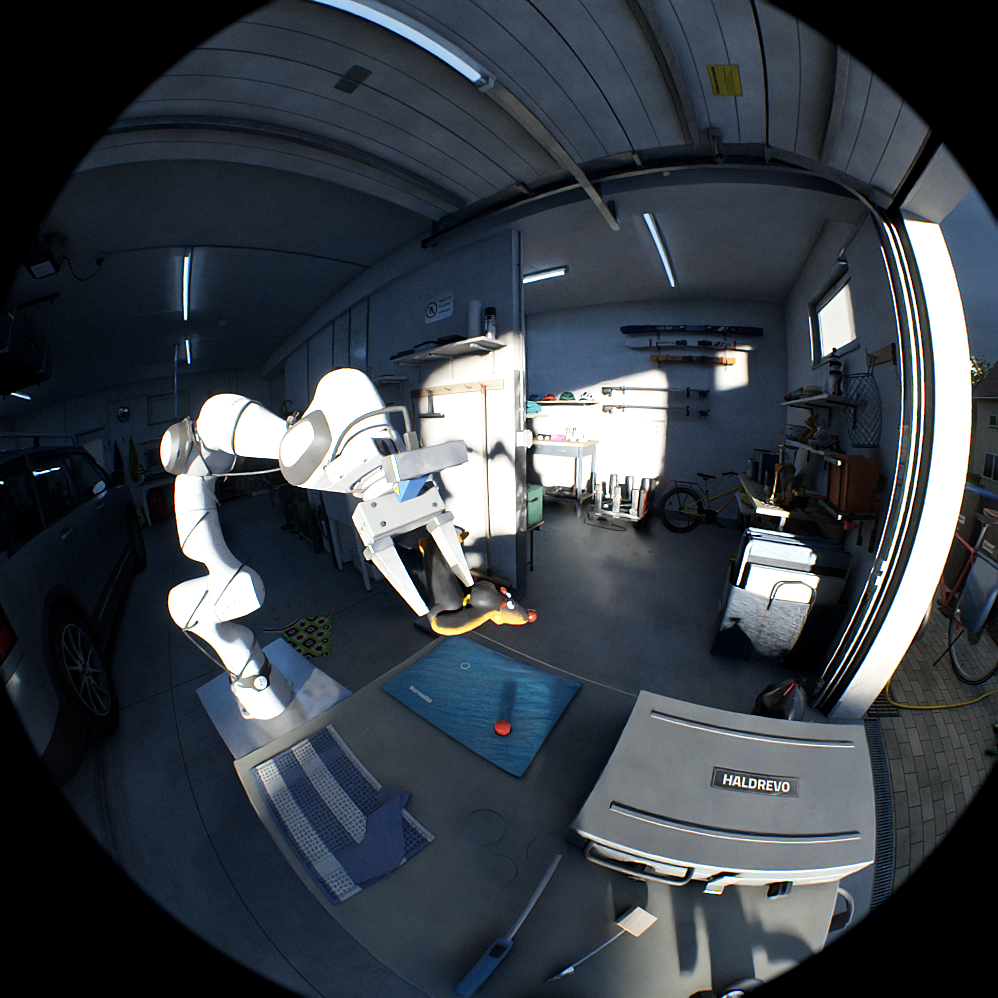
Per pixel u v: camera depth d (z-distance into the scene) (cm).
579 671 141.4
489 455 189.0
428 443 218.3
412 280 195.5
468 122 58.0
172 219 50.7
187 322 180.4
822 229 86.5
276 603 180.0
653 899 13.0
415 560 185.7
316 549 267.9
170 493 353.3
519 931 10.7
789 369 233.6
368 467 31.1
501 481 188.2
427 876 18.5
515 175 93.6
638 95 38.7
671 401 329.0
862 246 54.0
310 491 266.1
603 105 46.9
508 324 161.2
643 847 18.2
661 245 178.2
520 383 172.0
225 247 106.1
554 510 402.5
